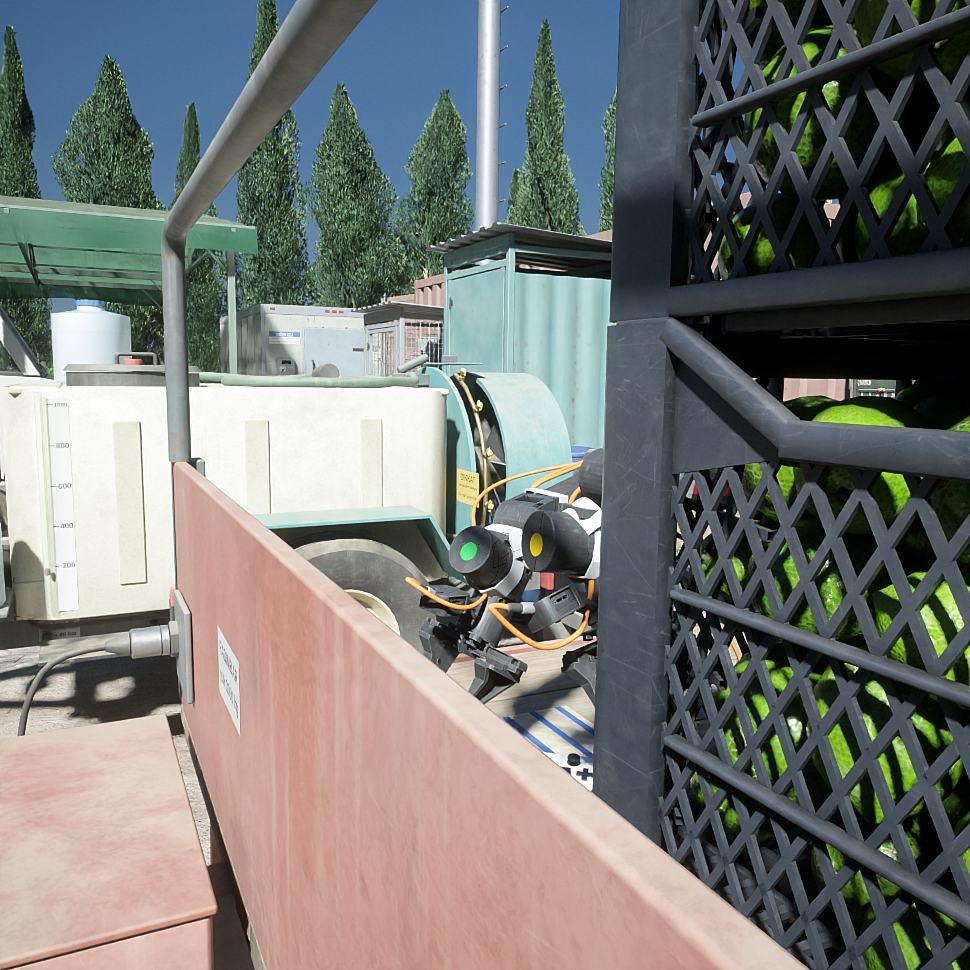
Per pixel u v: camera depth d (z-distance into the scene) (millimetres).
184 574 1278
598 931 257
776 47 405
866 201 304
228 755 947
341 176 19947
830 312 326
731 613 364
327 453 2900
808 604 361
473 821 339
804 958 375
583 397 6244
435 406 3071
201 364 19799
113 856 884
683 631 403
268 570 693
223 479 2758
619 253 425
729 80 383
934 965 293
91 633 2752
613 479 436
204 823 2387
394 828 429
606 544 444
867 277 297
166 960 795
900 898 304
